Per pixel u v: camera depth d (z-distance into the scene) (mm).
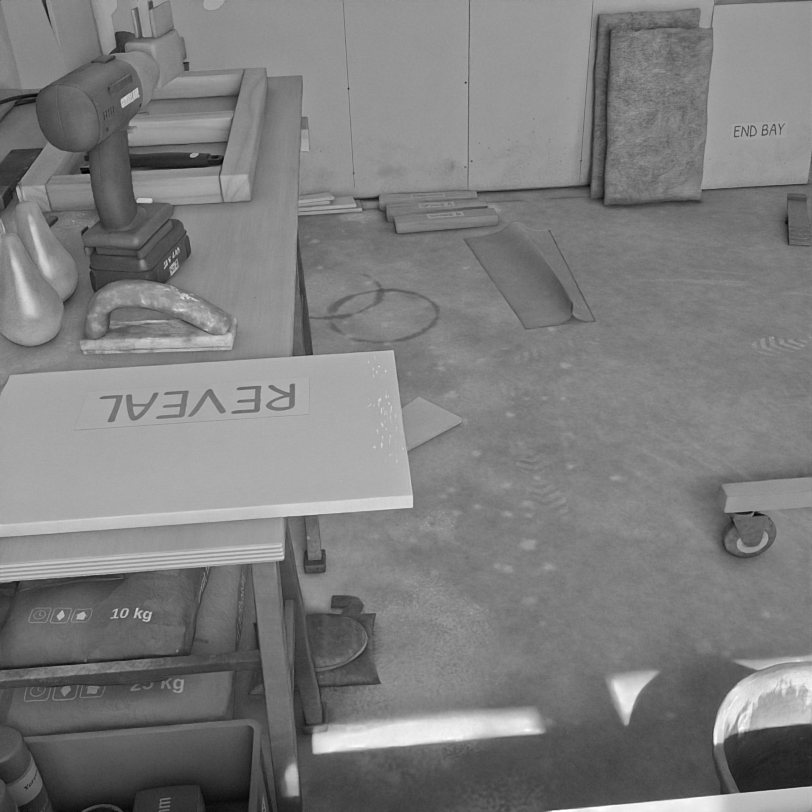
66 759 1329
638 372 2380
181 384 871
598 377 2366
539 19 3086
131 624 1411
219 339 937
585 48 3148
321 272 2903
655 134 3166
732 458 2079
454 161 3326
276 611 950
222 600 1613
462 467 2080
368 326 2615
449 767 1459
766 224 3104
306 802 1417
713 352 2449
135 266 1024
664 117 3146
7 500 739
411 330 2590
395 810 1402
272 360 902
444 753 1480
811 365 2384
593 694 1565
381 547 1874
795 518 1910
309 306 2722
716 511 1935
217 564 713
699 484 2008
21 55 2218
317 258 2987
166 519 724
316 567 1810
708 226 3104
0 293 920
